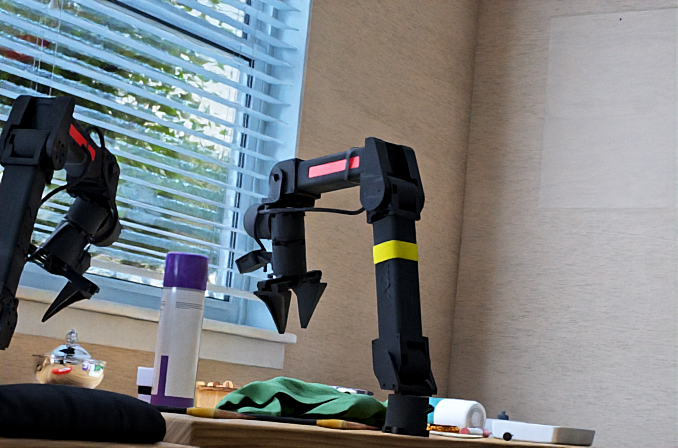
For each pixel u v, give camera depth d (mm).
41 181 1853
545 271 3344
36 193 1839
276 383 2134
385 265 1970
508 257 3413
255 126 2913
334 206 3015
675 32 3215
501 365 3381
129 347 2453
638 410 3141
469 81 3531
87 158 1979
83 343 2373
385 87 3183
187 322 1923
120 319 2432
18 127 1915
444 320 3442
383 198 1975
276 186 2198
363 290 3121
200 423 1472
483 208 3477
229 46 2832
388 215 2002
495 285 3424
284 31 2950
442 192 3419
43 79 2319
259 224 2231
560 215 3341
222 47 2823
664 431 3093
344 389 2574
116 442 1129
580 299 3275
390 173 2038
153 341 2507
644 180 3215
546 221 3362
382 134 3176
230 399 2048
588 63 3350
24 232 1807
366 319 3135
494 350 3399
